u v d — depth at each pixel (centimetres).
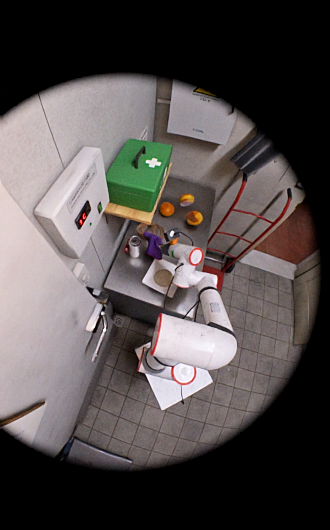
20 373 35.1
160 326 42.9
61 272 40.6
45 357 44.9
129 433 142.3
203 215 122.4
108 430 144.1
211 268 201.4
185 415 145.9
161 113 99.2
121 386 159.3
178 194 131.3
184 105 82.5
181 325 43.5
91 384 133.1
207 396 151.1
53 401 59.9
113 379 162.1
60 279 41.1
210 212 123.2
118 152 69.7
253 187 119.0
